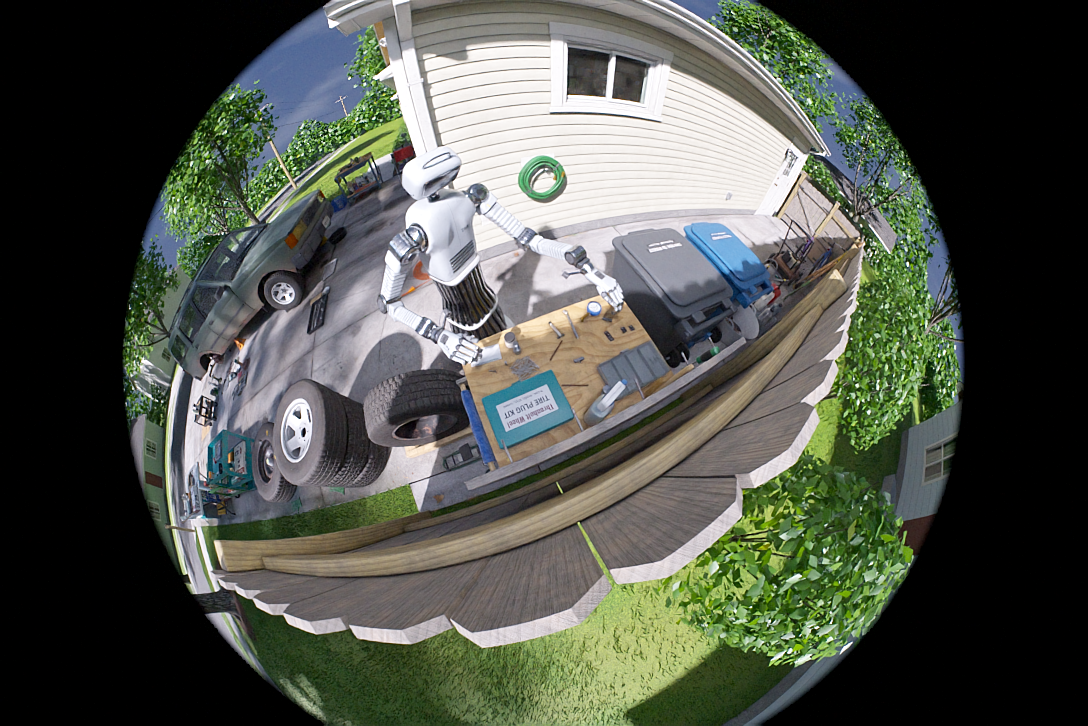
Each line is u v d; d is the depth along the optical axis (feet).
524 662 2.720
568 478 3.373
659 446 1.189
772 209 10.289
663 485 0.905
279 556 0.731
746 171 6.684
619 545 0.567
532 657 2.797
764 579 1.239
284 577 0.503
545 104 3.519
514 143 4.324
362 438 4.136
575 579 0.470
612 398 1.942
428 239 2.326
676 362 5.443
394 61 1.267
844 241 6.028
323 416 3.119
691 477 0.811
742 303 3.424
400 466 4.904
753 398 1.193
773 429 0.610
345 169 9.130
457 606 0.476
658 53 1.992
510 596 0.470
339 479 3.445
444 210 2.262
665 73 2.636
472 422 2.918
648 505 0.776
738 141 4.985
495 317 4.530
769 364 1.285
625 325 3.235
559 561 0.631
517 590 0.500
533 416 2.571
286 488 3.132
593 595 0.386
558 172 5.219
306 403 3.225
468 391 3.127
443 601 0.487
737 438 0.831
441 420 4.818
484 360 3.043
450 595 0.532
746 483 0.504
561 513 1.002
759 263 3.468
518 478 4.867
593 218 7.641
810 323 1.459
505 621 0.340
